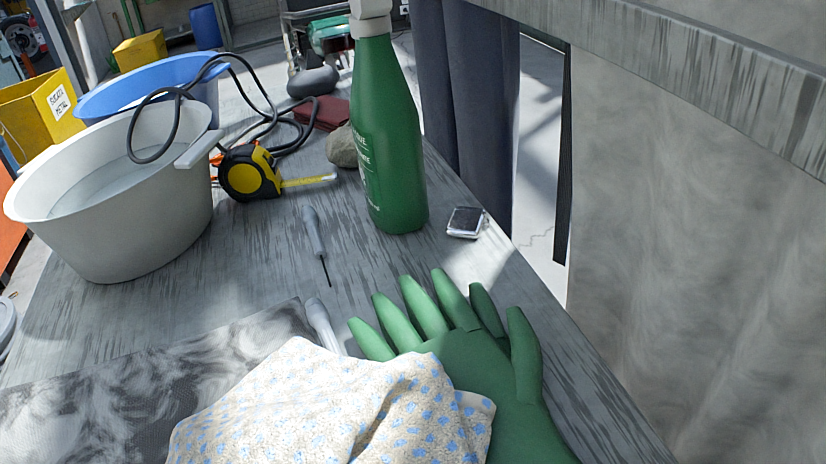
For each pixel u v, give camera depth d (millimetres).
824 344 249
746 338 303
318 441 229
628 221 438
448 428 267
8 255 1862
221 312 430
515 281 426
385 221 483
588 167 430
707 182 301
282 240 509
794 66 150
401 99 412
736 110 185
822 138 147
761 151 262
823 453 235
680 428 429
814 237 223
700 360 385
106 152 576
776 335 267
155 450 316
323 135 703
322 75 815
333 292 438
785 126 162
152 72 792
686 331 376
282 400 305
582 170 436
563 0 286
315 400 264
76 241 411
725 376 329
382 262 465
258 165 543
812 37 207
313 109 709
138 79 782
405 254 470
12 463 303
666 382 422
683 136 310
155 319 430
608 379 334
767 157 262
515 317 356
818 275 227
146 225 443
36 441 320
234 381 365
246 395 318
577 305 524
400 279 412
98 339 413
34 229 402
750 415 321
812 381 265
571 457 264
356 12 377
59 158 523
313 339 394
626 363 476
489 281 430
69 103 2583
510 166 655
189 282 469
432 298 420
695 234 327
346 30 1282
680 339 385
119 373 376
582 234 471
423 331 364
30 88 2538
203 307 438
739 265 315
